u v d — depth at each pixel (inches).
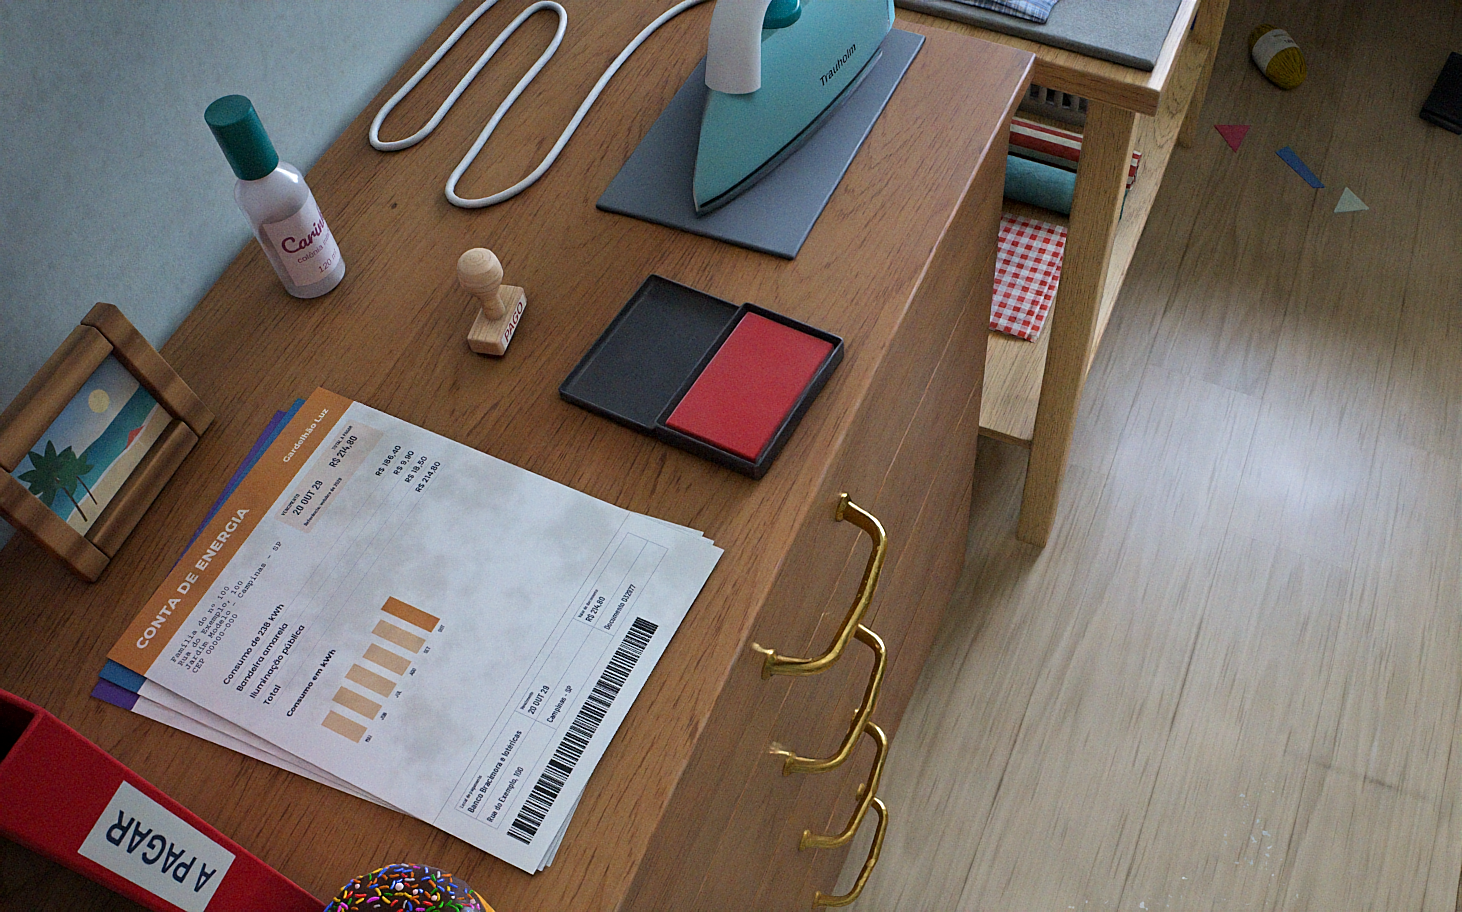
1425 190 84.64
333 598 26.37
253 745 24.72
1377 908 60.42
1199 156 84.55
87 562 25.85
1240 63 89.85
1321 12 93.75
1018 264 66.78
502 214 32.01
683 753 25.33
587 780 24.87
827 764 36.79
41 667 25.28
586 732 25.28
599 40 35.55
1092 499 70.58
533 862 23.95
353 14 33.05
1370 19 93.83
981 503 70.03
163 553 26.76
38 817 15.04
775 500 28.24
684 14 36.28
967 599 67.16
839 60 33.20
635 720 25.59
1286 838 61.89
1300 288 79.23
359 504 27.50
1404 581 69.31
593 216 32.10
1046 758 63.20
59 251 26.45
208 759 24.58
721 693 26.11
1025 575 68.04
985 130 34.38
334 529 27.16
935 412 41.94
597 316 30.50
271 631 25.91
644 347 29.96
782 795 37.71
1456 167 86.09
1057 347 54.42
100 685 25.13
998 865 60.49
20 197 25.03
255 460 27.96
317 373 29.30
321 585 26.50
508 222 31.88
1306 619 67.78
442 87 34.34
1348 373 76.13
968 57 35.89
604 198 32.16
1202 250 80.24
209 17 28.26
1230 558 69.31
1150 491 71.07
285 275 29.52
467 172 32.71
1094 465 71.67
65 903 22.97
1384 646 67.29
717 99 30.46
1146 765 63.32
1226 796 62.77
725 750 29.66
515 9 36.15
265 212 27.59
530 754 24.98
